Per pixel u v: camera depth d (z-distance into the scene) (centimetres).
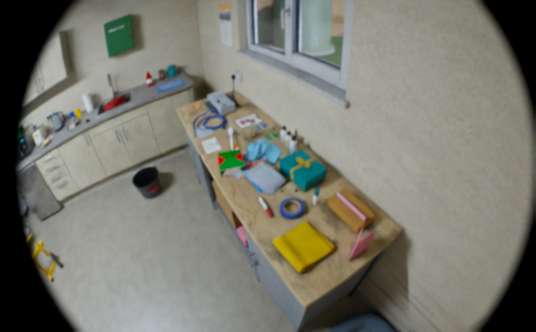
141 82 263.7
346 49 103.5
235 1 162.4
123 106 217.7
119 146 237.2
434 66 64.4
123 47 211.4
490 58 42.8
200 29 261.5
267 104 182.9
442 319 87.0
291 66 150.0
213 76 275.6
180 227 213.6
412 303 109.4
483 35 41.2
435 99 69.7
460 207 72.1
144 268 175.9
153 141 262.2
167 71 277.3
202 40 268.2
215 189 205.1
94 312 128.8
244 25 177.5
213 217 224.1
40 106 175.4
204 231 211.4
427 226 90.5
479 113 54.9
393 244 114.4
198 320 145.9
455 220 75.5
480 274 64.1
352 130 115.6
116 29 192.2
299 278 89.4
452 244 78.6
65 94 198.2
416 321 108.0
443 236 82.8
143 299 152.5
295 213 112.1
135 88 256.9
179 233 208.3
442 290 86.6
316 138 144.9
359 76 98.0
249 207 118.3
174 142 280.2
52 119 183.4
